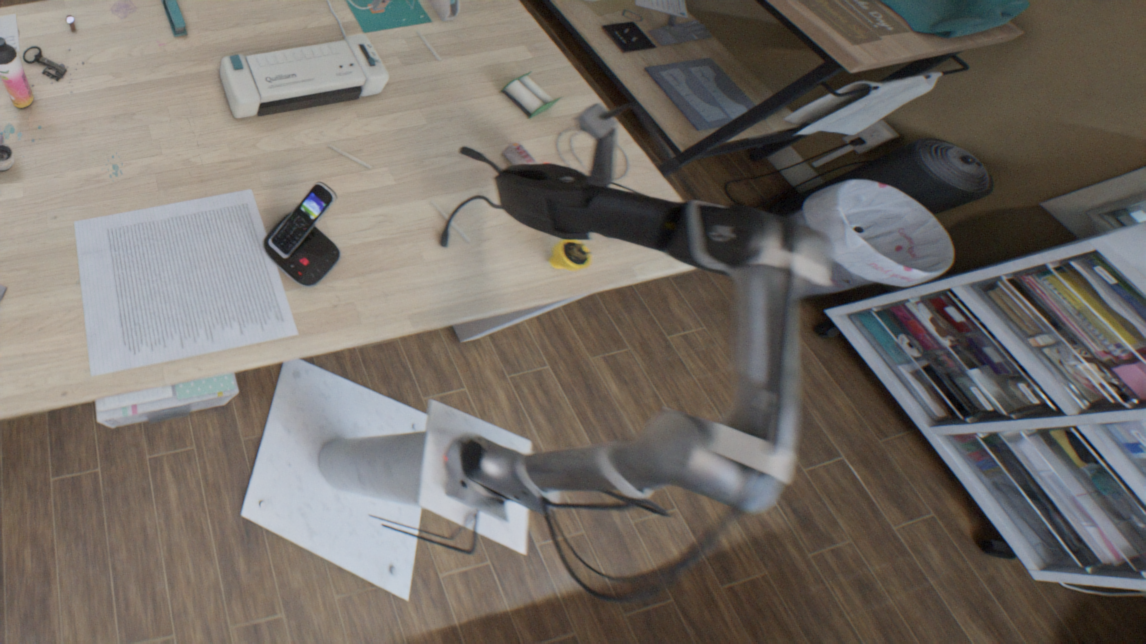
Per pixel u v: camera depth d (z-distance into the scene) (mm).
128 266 987
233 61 1155
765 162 1997
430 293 932
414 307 920
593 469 582
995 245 1443
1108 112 1209
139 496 1506
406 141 1112
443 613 1323
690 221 567
